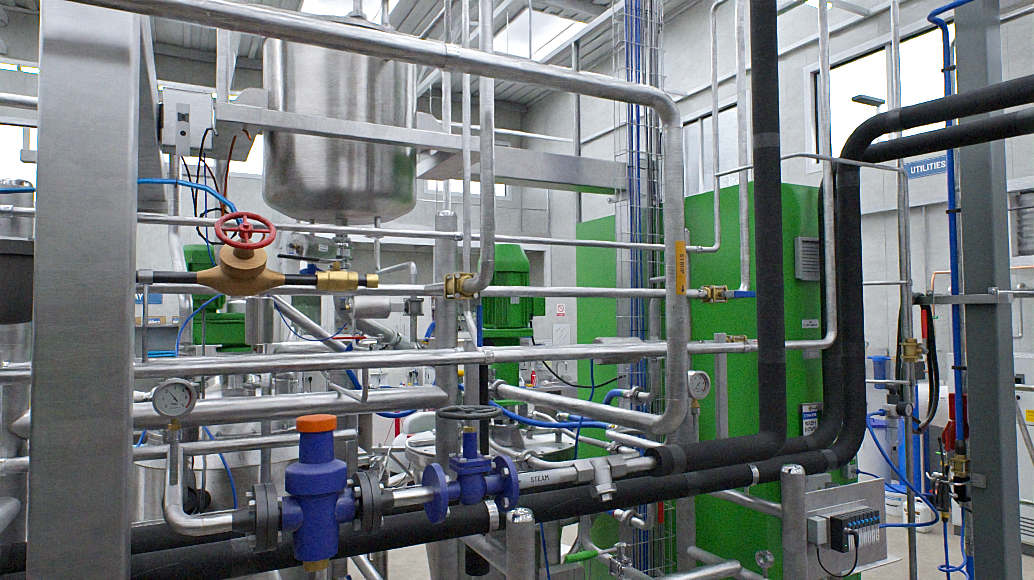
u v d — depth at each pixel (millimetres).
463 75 1575
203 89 8979
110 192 963
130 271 975
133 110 985
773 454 1599
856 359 2045
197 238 11048
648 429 1371
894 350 6632
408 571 4706
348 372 2271
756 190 1662
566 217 12360
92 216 951
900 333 2267
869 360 6872
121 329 962
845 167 2077
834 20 7296
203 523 1026
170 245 2201
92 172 953
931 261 6315
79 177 945
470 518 1409
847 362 2060
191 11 913
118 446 954
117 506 950
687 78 9425
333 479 1088
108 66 968
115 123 969
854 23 7067
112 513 947
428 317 8278
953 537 5334
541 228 13219
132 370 1029
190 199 11023
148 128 1744
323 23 997
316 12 10180
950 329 6036
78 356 936
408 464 3196
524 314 2648
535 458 1901
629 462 1419
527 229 13758
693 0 9293
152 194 2661
